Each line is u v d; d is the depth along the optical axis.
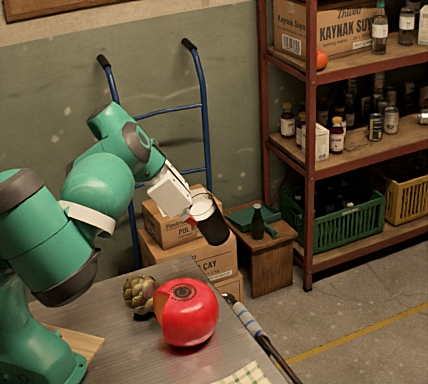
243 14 2.696
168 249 2.545
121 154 1.266
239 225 2.881
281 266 2.938
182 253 2.530
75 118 2.587
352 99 3.008
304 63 2.583
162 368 1.379
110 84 2.403
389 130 2.917
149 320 1.517
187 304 1.379
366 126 3.022
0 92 2.411
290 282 3.010
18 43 2.359
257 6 2.692
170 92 2.715
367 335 2.693
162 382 1.343
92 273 0.959
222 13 2.655
